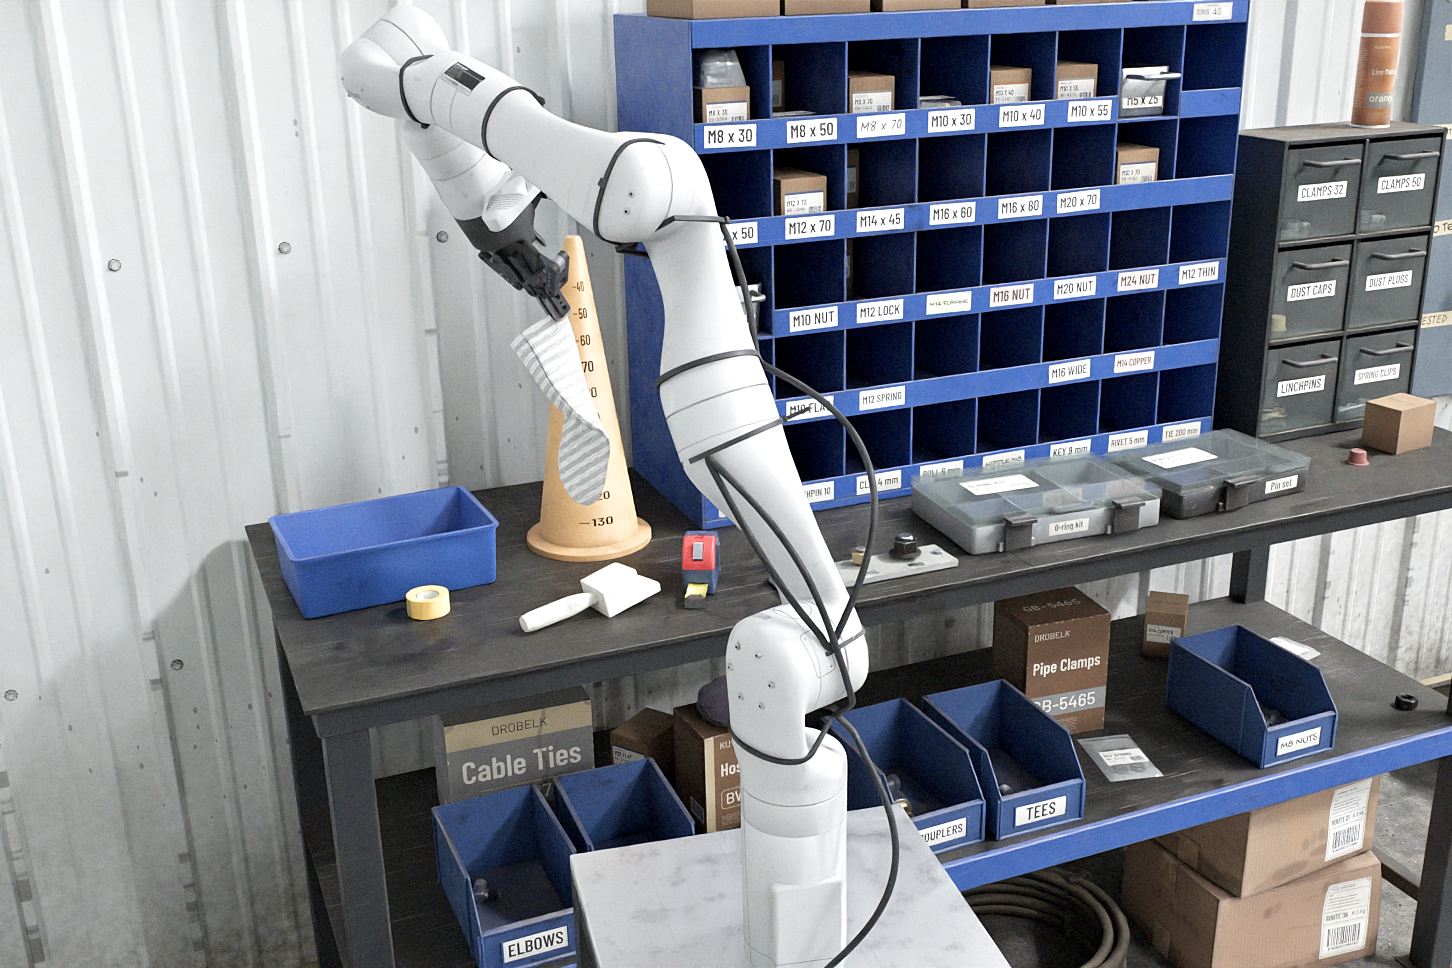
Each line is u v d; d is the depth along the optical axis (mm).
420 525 2100
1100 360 2345
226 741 2350
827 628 1217
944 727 2316
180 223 2102
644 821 2233
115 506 2181
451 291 2279
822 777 1254
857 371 2387
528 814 2152
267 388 2212
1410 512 2276
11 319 2056
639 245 2236
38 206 2027
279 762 2399
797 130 2034
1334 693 2611
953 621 2836
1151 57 2304
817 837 1272
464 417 2346
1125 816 2251
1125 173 2284
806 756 1234
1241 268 2436
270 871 2449
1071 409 2442
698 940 1368
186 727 2323
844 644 1238
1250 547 2171
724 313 1270
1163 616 2727
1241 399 2482
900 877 1454
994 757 2422
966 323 2274
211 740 2344
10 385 2080
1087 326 2368
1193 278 2367
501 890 2106
